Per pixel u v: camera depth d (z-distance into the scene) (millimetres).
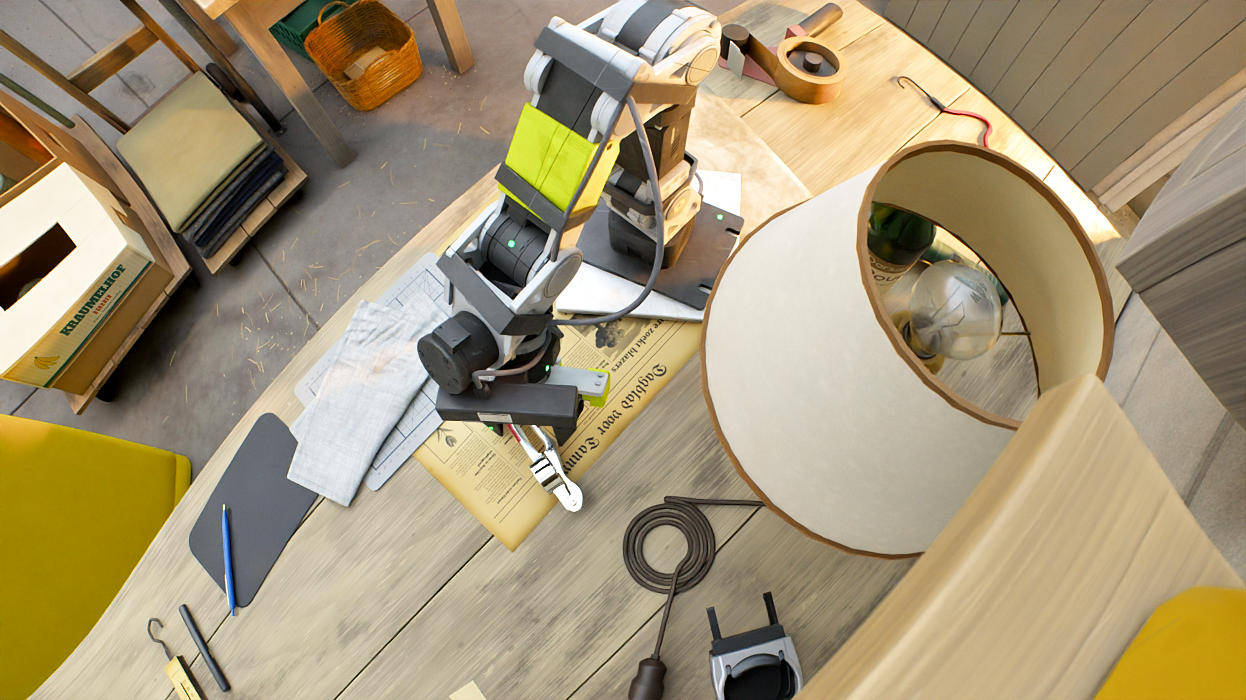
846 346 303
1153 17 1177
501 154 1685
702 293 704
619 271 708
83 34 1796
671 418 710
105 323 1339
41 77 1770
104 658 667
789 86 745
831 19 750
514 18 1767
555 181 423
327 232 1658
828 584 687
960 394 715
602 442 706
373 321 719
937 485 331
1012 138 769
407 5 1790
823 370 325
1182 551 96
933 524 378
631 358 718
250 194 1473
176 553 688
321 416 705
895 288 731
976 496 113
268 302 1632
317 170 1690
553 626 681
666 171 525
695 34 372
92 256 1226
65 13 1807
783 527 695
